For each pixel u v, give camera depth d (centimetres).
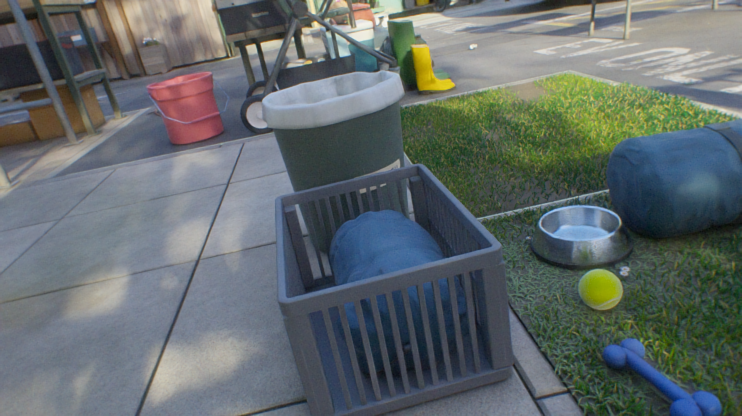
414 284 66.0
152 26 689.0
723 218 97.2
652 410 65.6
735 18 303.2
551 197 128.0
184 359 94.2
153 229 158.3
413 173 102.2
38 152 313.8
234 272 122.4
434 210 98.2
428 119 218.9
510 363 73.9
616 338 77.8
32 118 345.6
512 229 116.7
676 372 70.6
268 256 127.0
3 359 105.7
